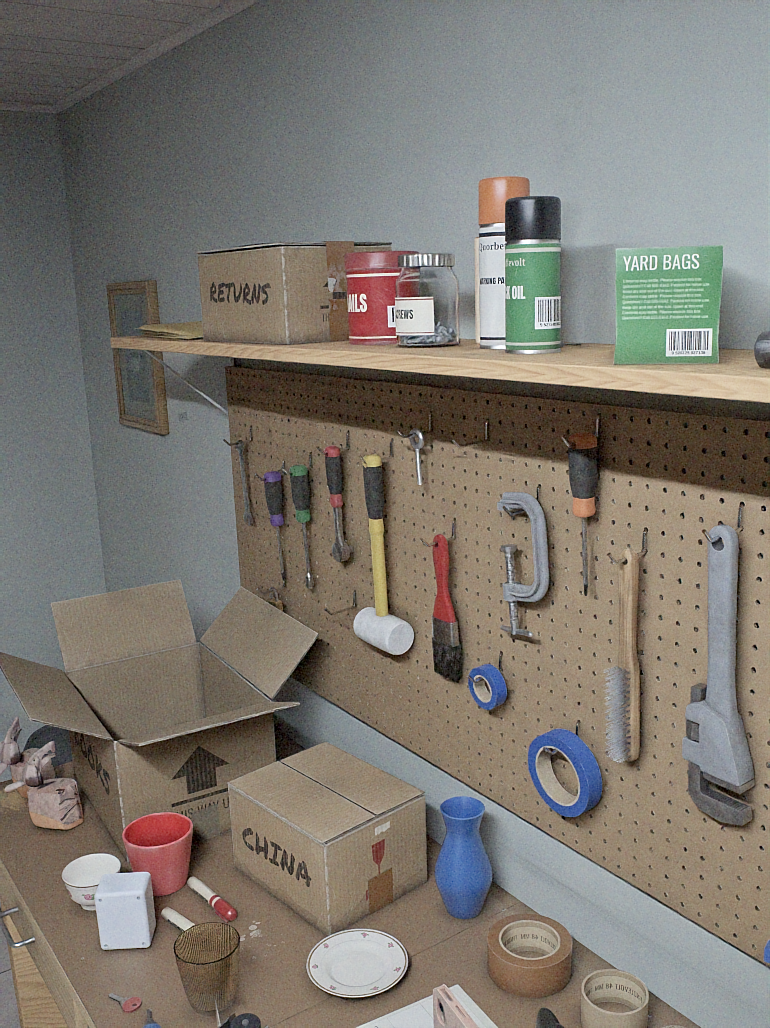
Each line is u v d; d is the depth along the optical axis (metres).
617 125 1.095
